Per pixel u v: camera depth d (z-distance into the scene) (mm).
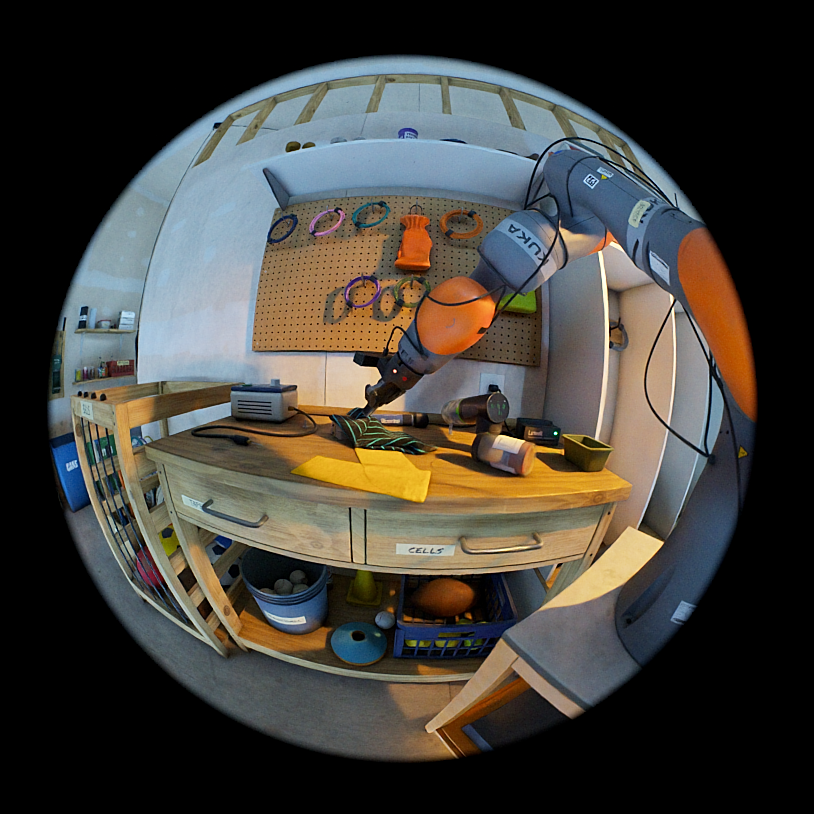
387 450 536
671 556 132
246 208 744
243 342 843
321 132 662
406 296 784
